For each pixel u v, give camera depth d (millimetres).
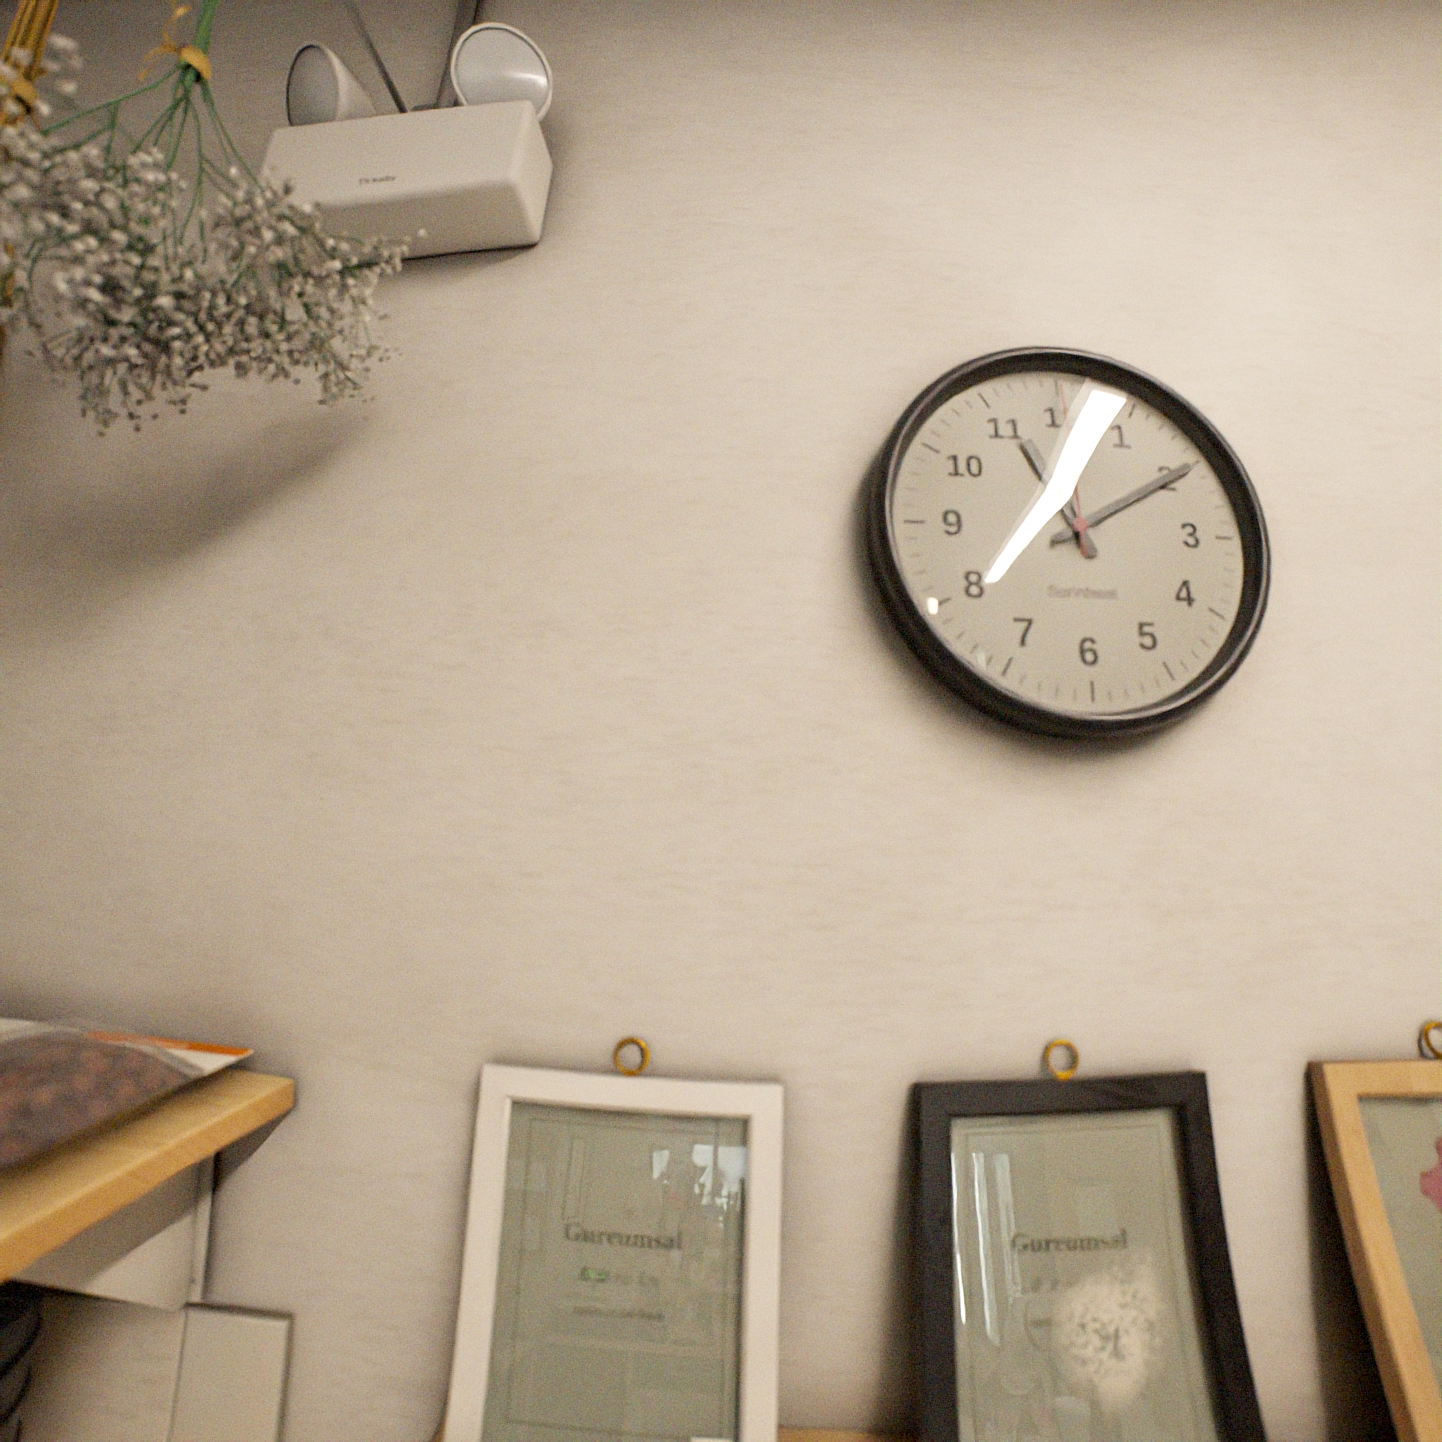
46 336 589
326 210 509
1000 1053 431
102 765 500
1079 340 524
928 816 462
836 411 520
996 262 542
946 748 470
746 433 520
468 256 570
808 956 450
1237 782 454
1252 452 499
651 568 504
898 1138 424
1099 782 460
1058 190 555
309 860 477
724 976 450
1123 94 575
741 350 535
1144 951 437
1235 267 533
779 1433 385
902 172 565
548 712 488
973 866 455
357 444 539
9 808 498
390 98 621
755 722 480
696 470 516
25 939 476
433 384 545
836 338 533
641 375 535
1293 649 469
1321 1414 377
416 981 458
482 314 556
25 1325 351
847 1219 416
